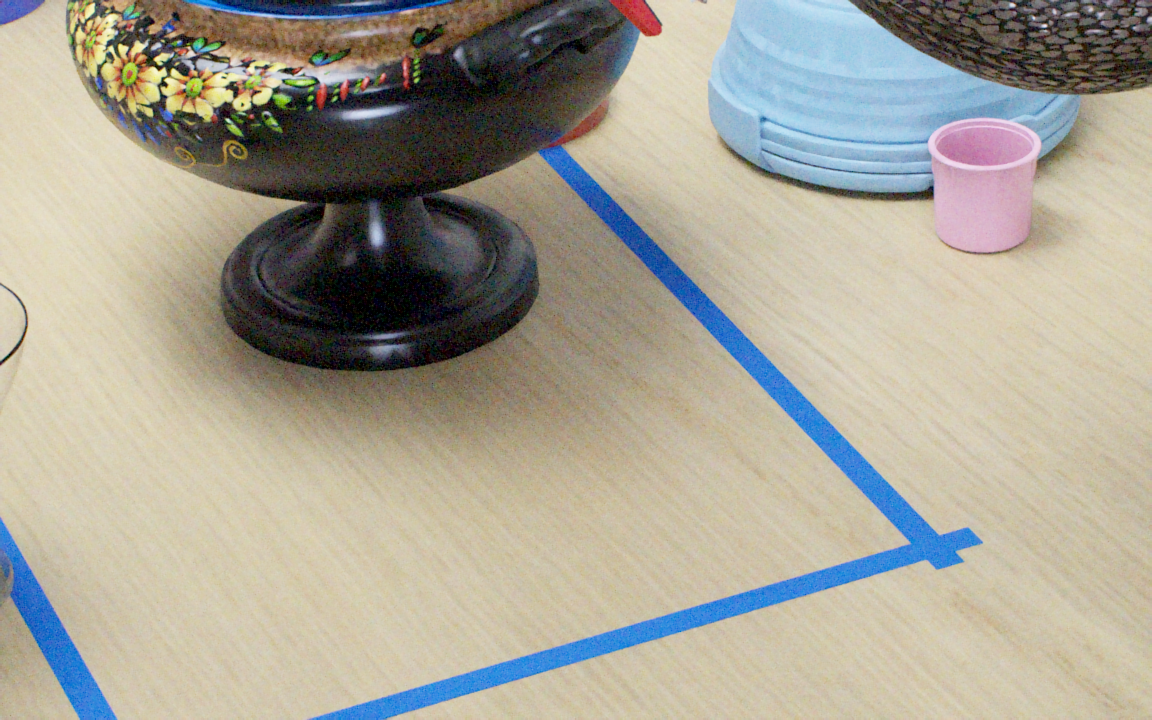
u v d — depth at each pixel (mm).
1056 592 1291
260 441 1407
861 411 1408
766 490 1360
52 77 1715
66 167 1628
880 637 1270
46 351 1478
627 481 1370
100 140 1652
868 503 1349
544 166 1609
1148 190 1564
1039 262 1510
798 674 1252
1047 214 1548
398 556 1330
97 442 1412
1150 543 1316
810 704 1236
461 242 1507
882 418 1403
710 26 1735
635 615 1289
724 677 1253
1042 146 1578
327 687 1257
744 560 1318
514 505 1358
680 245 1537
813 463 1376
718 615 1286
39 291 1525
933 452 1379
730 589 1301
